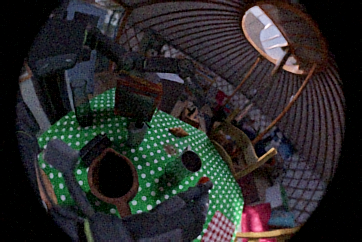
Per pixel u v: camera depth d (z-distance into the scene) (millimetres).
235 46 2035
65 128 197
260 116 3491
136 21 1492
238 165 1764
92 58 800
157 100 404
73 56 182
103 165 150
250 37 1374
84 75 823
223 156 622
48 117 202
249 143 505
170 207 59
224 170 496
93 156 214
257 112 3669
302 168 936
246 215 493
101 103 410
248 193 1162
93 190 80
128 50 2121
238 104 4443
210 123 2653
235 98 4486
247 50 1887
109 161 167
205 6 964
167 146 453
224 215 246
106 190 161
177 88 1198
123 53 327
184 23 1664
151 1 936
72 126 226
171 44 3096
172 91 1185
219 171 473
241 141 549
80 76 757
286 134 2136
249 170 436
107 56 310
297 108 1299
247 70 2674
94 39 222
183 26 1843
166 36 2536
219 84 4650
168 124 588
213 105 3814
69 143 182
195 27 1783
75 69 616
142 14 1298
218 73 4358
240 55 2280
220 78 4480
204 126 2354
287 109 812
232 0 607
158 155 389
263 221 403
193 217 52
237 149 1481
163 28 2007
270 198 1022
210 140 710
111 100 471
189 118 1477
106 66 1915
